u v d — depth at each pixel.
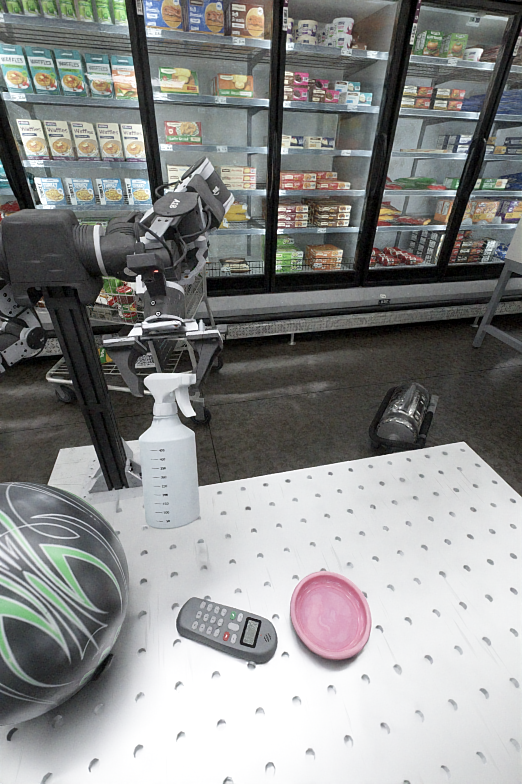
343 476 0.805
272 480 0.790
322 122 2.930
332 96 2.344
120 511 0.726
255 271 2.952
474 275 3.244
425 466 0.838
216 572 0.616
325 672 0.503
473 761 0.433
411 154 2.527
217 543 0.661
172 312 0.476
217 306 2.727
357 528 0.696
